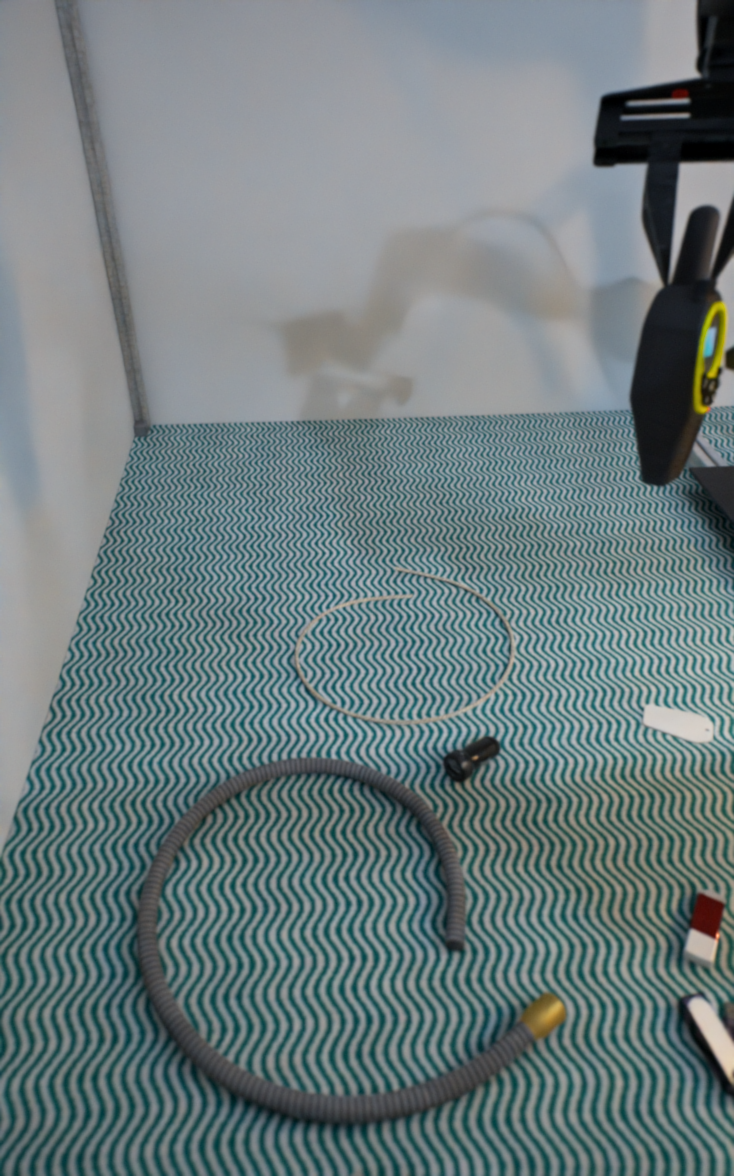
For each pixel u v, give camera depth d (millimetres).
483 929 608
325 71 1010
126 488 1117
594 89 1042
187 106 1022
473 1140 503
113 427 1104
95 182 1047
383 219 1113
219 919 615
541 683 815
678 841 670
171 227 1102
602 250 1158
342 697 799
